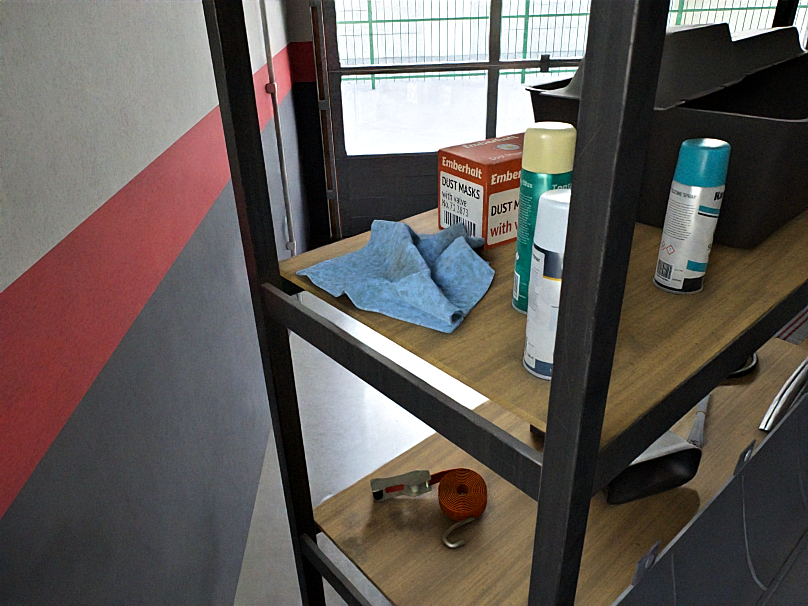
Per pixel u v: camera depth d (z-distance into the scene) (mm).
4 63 819
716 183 760
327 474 2288
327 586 1867
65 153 968
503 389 655
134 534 1152
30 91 878
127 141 1214
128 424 1151
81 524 959
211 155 1833
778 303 812
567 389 510
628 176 423
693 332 746
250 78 807
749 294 828
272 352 989
